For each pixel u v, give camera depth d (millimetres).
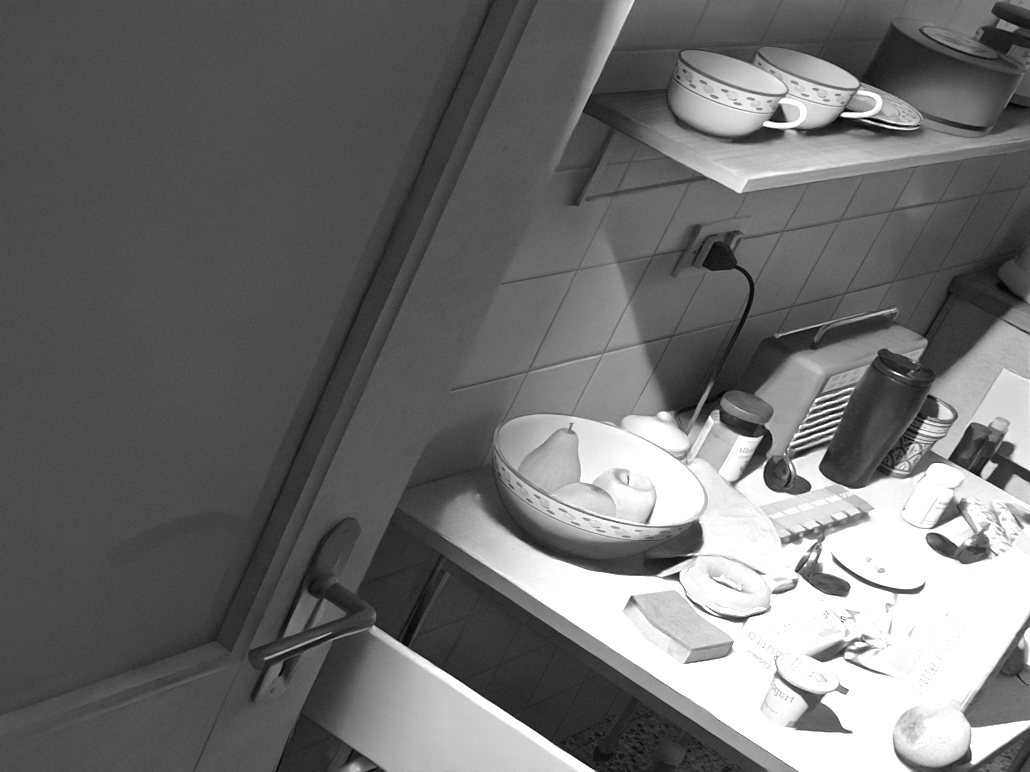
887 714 2170
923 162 2269
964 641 2131
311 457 1450
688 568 2260
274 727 1659
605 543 2191
